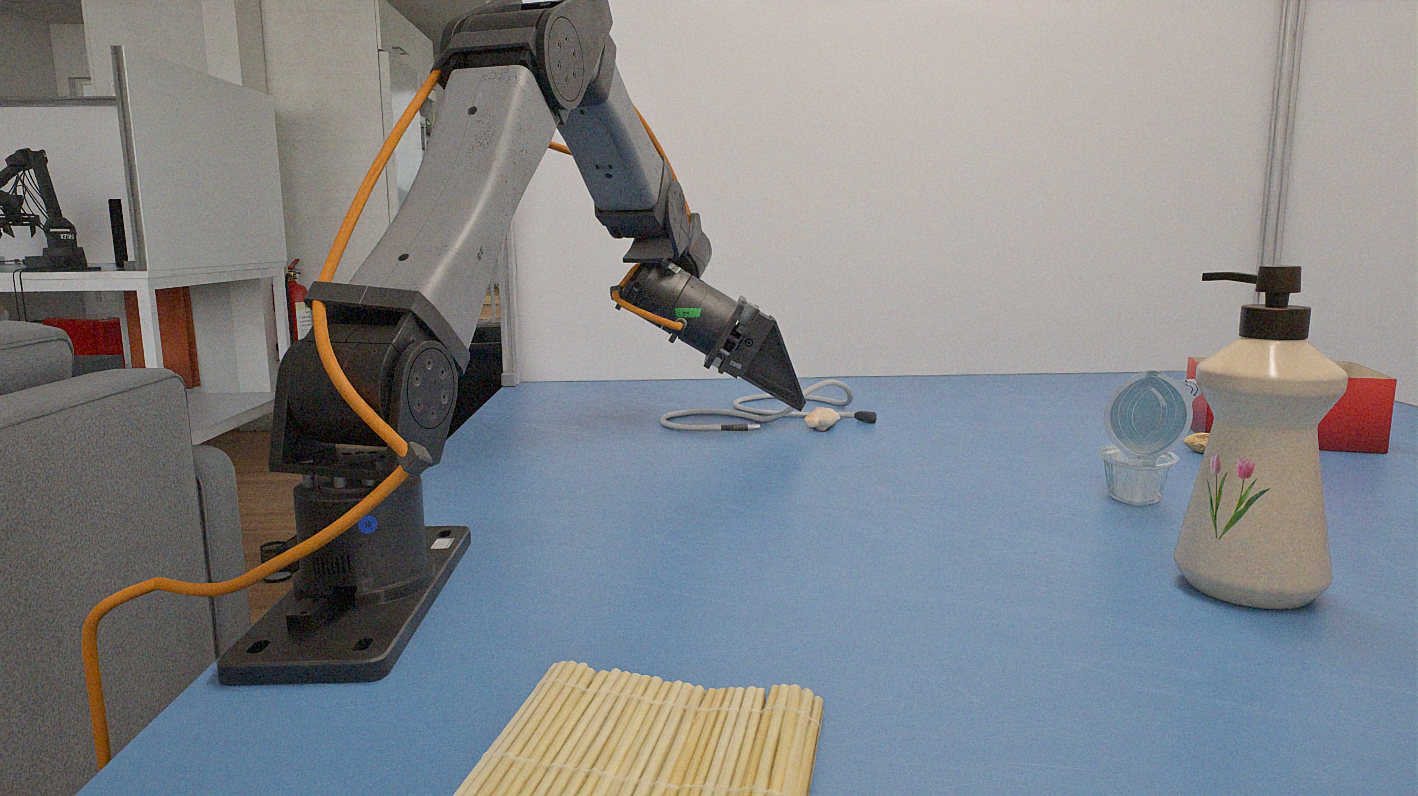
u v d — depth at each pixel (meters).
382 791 0.325
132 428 1.346
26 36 6.026
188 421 1.521
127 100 3.091
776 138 1.180
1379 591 0.494
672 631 0.453
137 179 3.136
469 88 0.580
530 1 1.139
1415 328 0.999
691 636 0.447
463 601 0.493
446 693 0.394
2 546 1.064
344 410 0.460
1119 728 0.361
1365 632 0.445
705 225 1.196
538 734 0.343
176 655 1.460
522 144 0.573
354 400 0.448
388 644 0.418
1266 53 1.187
